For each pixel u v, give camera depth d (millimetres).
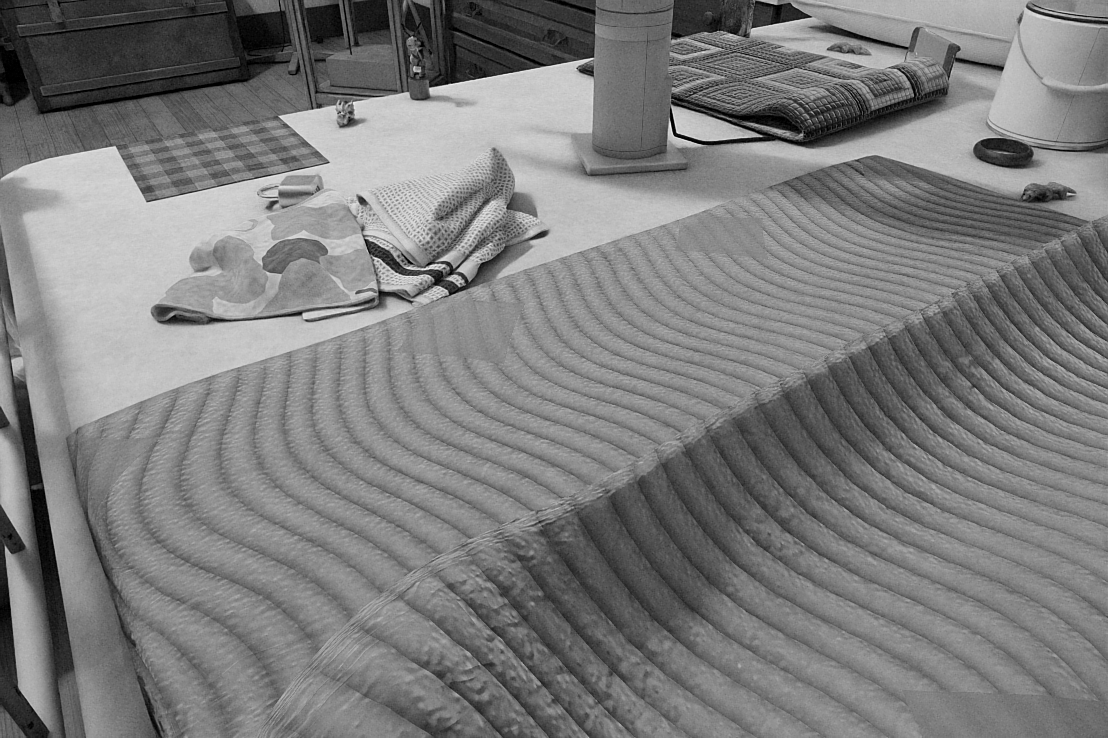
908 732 342
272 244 752
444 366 598
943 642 385
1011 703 347
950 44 1182
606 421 544
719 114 1134
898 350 519
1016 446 512
